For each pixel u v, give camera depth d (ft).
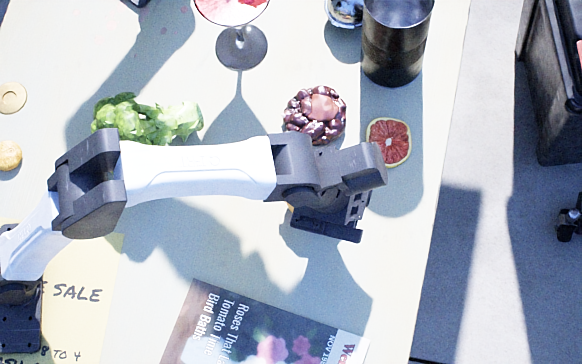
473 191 7.524
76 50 5.278
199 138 5.073
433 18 5.252
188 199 4.964
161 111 4.869
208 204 4.951
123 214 4.952
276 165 3.881
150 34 5.290
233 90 5.157
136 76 5.209
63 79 5.222
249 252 4.858
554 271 7.285
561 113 6.574
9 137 5.122
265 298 4.777
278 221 4.906
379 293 4.762
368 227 4.876
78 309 4.793
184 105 4.927
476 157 7.616
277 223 4.902
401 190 4.933
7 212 4.981
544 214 7.438
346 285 4.782
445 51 5.183
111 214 3.669
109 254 4.881
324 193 4.077
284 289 4.788
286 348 4.677
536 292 7.238
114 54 5.259
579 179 7.520
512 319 7.178
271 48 5.230
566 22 6.231
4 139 5.119
